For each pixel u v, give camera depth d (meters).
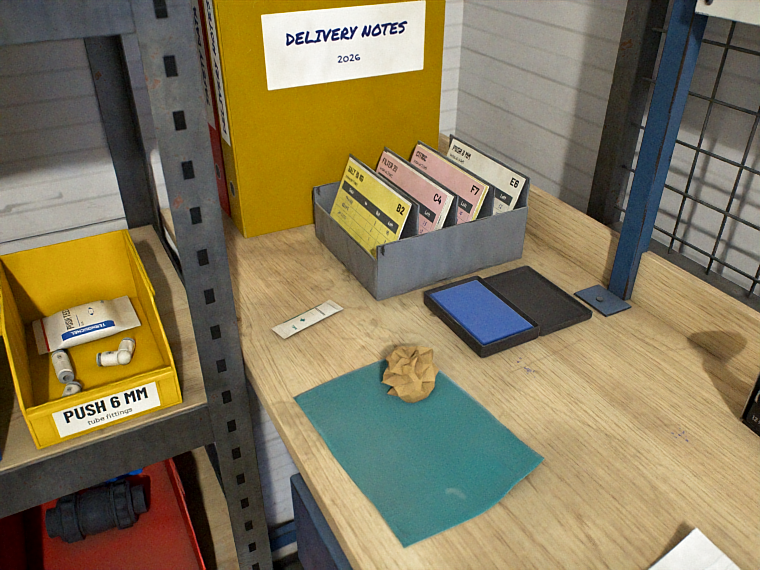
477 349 0.631
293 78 0.757
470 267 0.757
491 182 0.786
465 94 1.043
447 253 0.728
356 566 0.455
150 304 0.614
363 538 0.463
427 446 0.535
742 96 0.637
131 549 0.903
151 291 0.604
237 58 0.717
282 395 0.587
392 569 0.443
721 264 0.707
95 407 0.563
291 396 0.586
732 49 0.594
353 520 0.476
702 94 0.675
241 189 0.796
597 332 0.668
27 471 0.548
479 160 0.806
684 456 0.528
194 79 0.457
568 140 0.864
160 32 0.432
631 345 0.650
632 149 0.739
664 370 0.618
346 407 0.573
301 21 0.729
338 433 0.545
